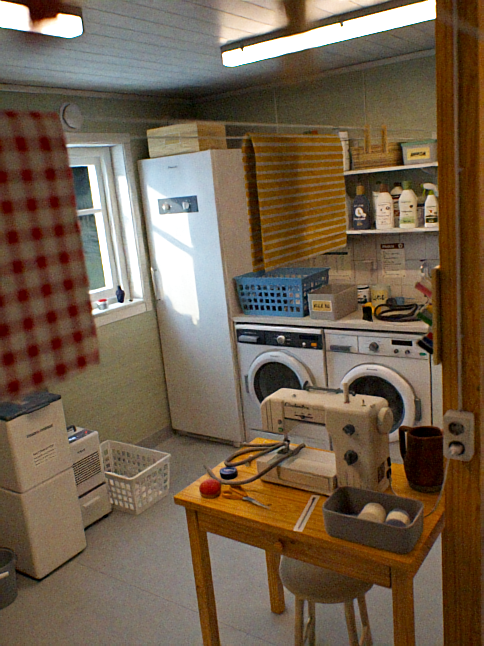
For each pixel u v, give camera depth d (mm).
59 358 802
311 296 3422
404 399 3199
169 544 2993
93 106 3554
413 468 1806
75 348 822
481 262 1437
